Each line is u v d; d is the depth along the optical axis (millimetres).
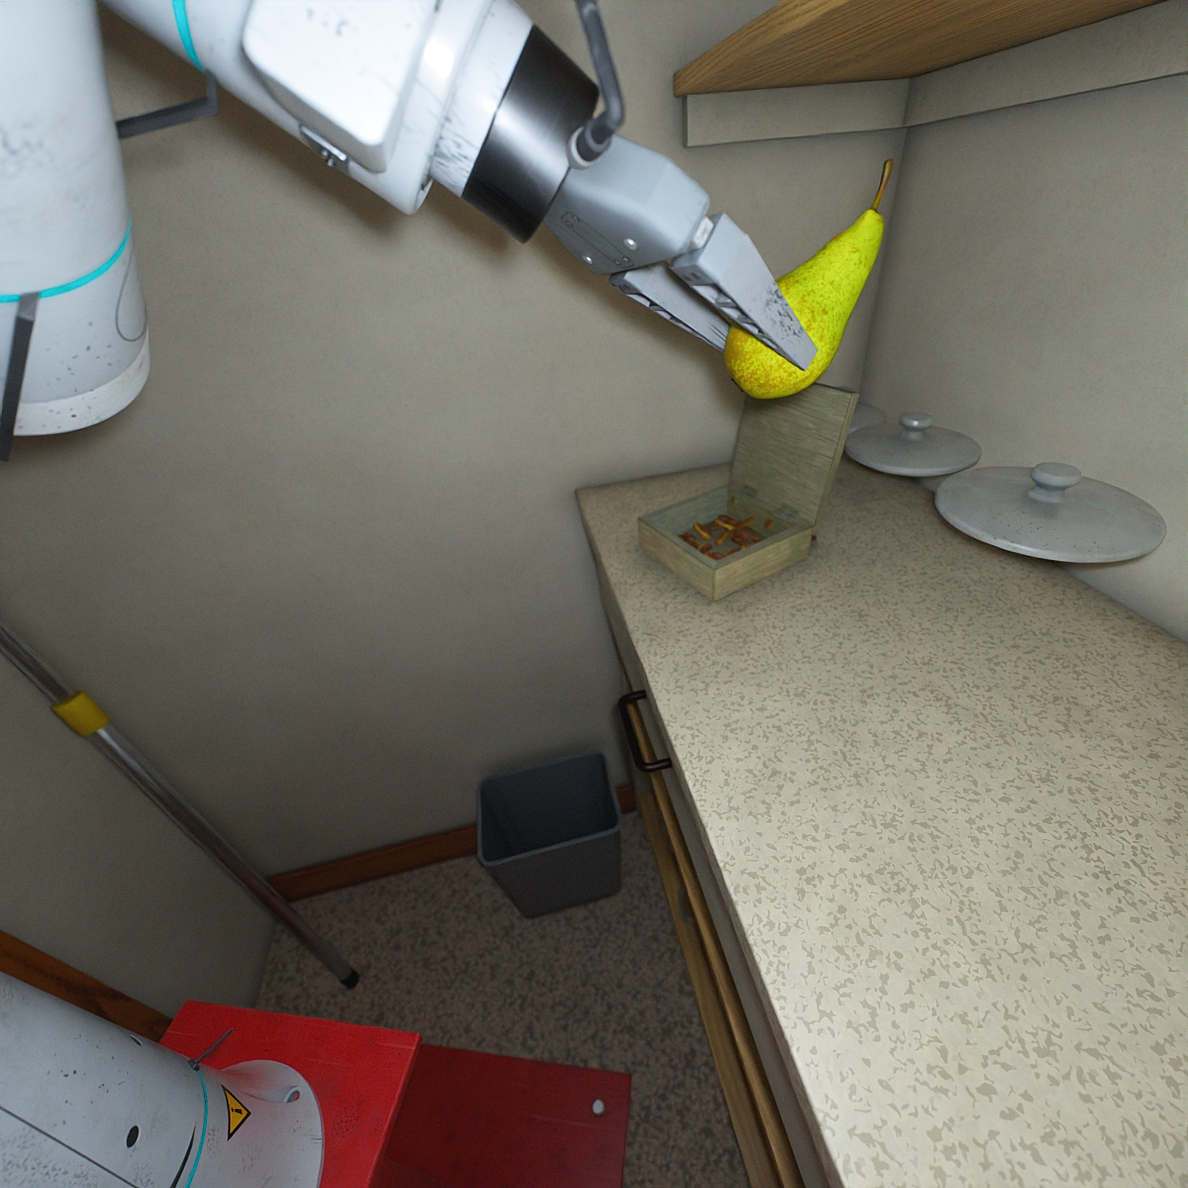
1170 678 425
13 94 126
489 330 649
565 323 663
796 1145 348
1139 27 388
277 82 147
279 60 141
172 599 751
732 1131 862
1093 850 325
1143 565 476
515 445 737
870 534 629
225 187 523
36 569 687
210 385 615
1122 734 388
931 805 357
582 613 937
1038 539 393
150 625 766
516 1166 841
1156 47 381
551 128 193
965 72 523
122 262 190
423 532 780
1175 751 374
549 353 679
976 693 429
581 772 1136
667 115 570
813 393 541
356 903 1199
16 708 720
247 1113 348
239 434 651
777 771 387
